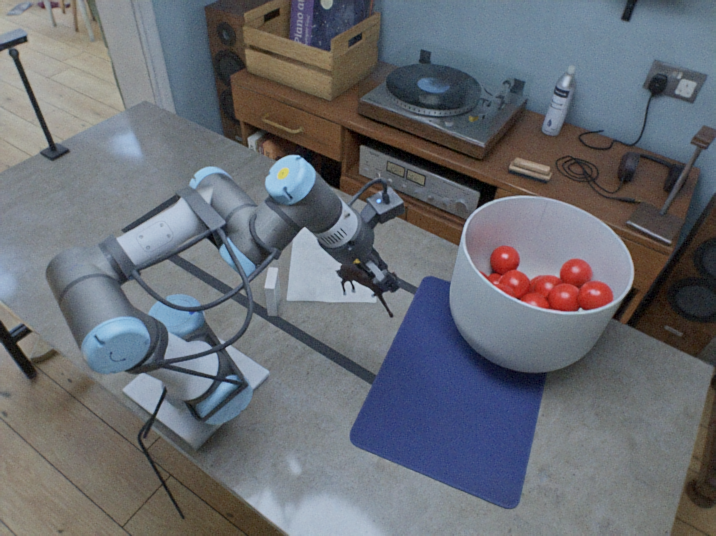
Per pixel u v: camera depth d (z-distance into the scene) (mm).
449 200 1679
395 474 920
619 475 933
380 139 1645
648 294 1977
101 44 3673
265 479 904
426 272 1262
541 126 1705
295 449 944
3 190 1409
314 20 1876
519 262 1116
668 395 1052
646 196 1470
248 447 943
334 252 756
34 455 1637
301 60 1719
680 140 1596
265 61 1804
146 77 1969
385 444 954
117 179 1460
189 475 1619
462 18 1751
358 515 869
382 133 1634
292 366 1065
